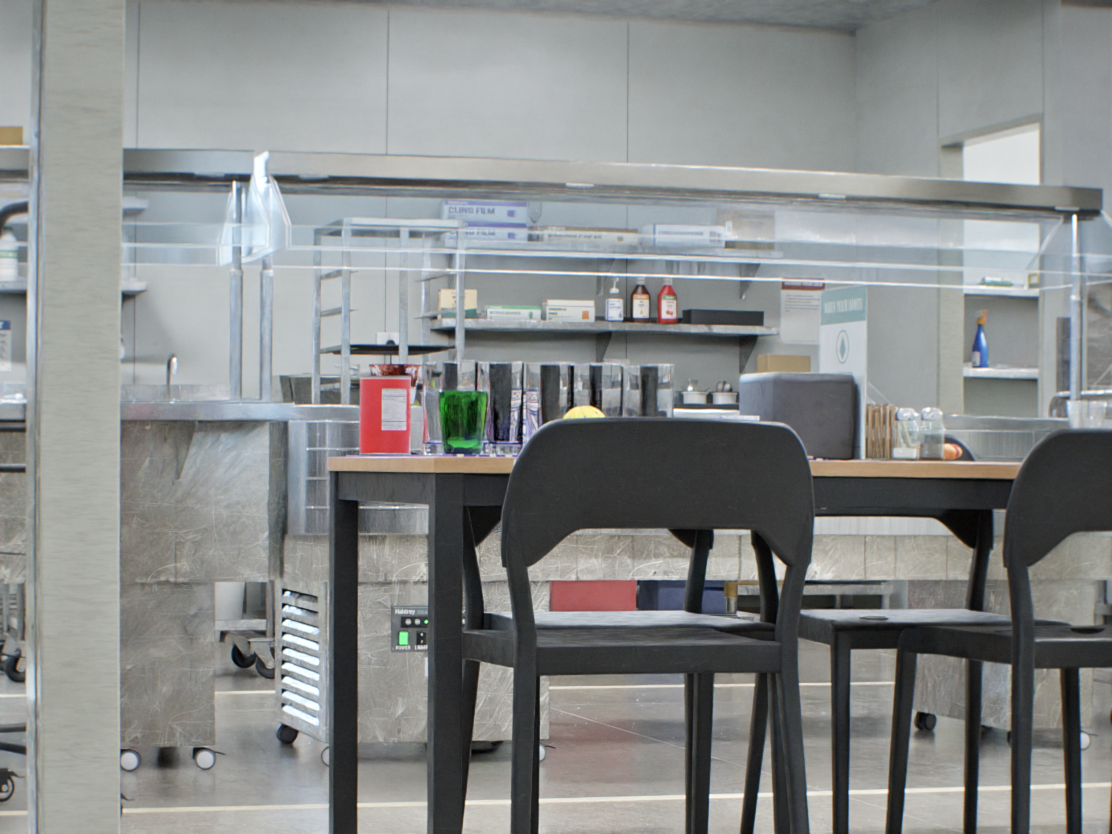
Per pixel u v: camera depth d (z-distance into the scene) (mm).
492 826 5729
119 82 2793
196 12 11781
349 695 5096
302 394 11508
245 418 6355
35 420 2845
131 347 11824
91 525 2822
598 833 5633
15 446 6504
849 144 12624
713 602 10148
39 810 2853
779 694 4399
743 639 4454
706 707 4804
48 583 2815
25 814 5839
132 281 11799
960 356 11821
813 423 4825
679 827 5735
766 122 12509
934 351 11858
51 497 2809
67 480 2812
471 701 5201
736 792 6354
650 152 12374
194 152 6801
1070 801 5060
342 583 5076
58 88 2777
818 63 12554
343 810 5109
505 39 12156
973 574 5450
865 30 12479
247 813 5902
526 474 4228
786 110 12530
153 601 6647
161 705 6671
